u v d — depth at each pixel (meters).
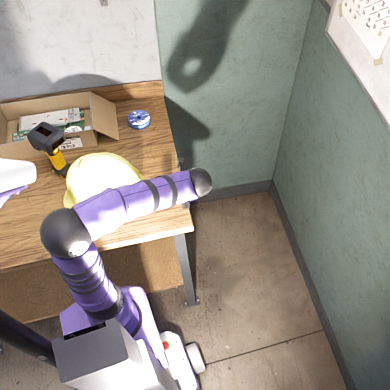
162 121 1.354
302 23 1.362
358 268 1.506
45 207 1.083
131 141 1.278
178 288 1.946
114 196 0.669
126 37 1.137
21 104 1.151
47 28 0.997
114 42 1.134
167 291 1.923
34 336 0.699
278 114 1.795
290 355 1.938
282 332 1.983
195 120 1.626
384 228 1.258
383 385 1.536
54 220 0.601
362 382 1.735
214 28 1.250
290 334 1.989
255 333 1.944
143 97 1.380
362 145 1.252
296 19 1.336
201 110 1.587
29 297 1.513
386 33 0.957
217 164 1.965
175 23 1.175
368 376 1.656
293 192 1.994
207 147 1.817
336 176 1.489
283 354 1.931
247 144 1.912
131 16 1.079
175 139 1.682
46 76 1.132
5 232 1.012
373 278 1.411
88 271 0.720
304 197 1.864
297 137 1.763
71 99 1.225
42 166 1.143
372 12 0.983
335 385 1.922
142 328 1.117
